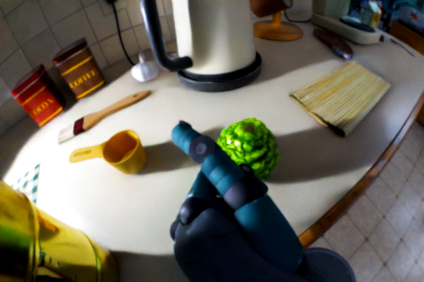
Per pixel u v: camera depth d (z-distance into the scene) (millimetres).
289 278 61
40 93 298
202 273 75
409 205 825
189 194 97
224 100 303
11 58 288
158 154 247
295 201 184
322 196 181
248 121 166
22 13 238
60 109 356
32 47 316
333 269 598
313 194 185
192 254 78
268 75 339
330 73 314
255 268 65
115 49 467
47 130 332
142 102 331
